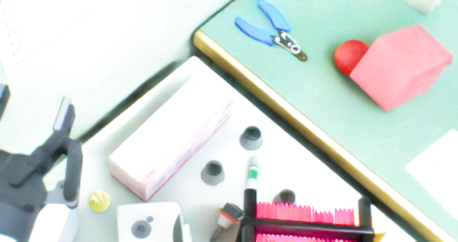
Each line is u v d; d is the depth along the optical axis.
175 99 1.052
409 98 1.116
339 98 1.147
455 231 1.056
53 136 0.697
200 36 1.180
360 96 1.152
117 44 1.040
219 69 1.266
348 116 1.132
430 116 1.146
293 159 1.088
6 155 0.684
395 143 1.117
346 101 1.145
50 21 0.870
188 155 1.055
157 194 1.042
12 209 0.640
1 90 0.717
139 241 0.971
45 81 0.958
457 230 1.057
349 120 1.129
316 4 1.232
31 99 0.961
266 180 1.068
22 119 0.978
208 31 1.185
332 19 1.219
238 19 1.190
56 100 1.014
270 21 1.206
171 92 1.125
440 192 1.083
